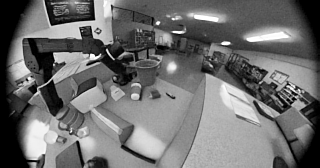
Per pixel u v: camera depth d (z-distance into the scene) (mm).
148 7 1541
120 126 153
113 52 174
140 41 2652
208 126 86
